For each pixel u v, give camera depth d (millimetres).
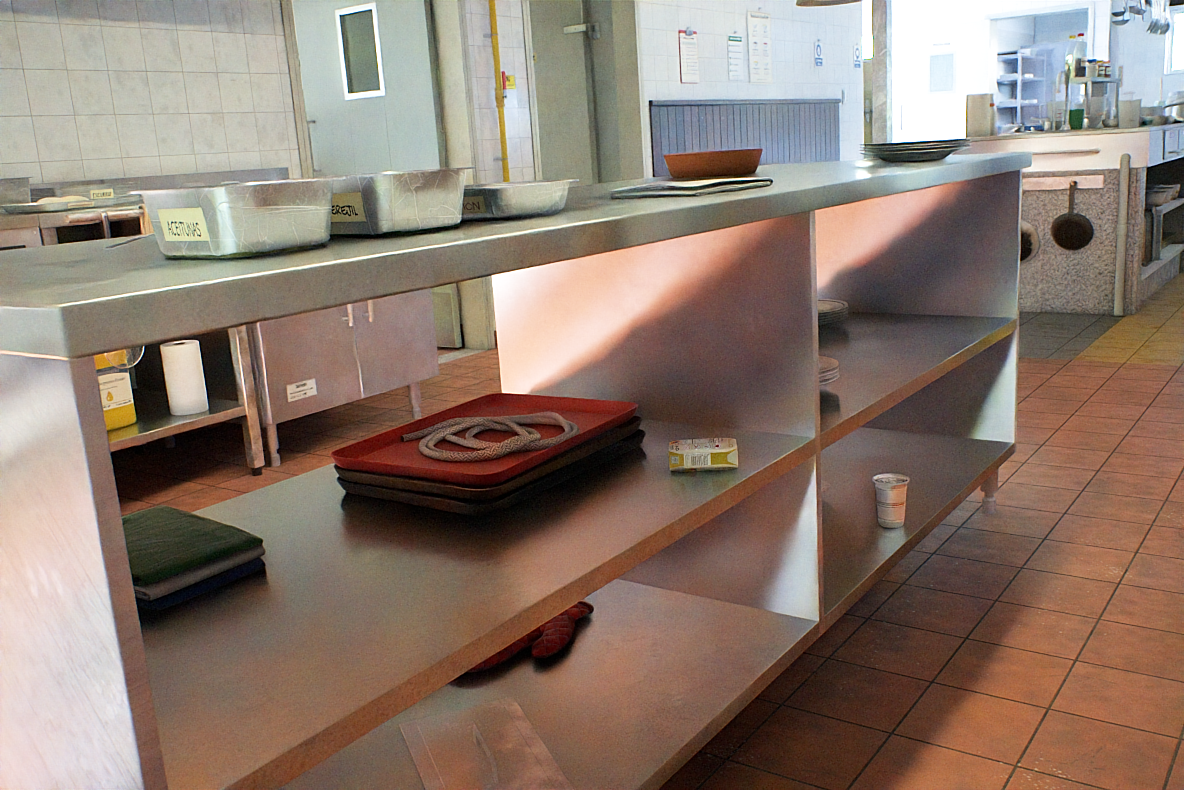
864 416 1924
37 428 783
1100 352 4589
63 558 803
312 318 3665
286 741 932
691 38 6960
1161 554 2463
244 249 984
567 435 1645
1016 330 2705
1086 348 4686
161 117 4014
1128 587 2303
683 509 1453
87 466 756
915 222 2791
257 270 859
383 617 1173
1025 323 5350
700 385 1862
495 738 1505
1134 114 5402
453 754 1472
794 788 1674
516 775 1413
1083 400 3836
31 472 802
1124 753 1708
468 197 1295
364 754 1510
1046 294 5588
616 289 1919
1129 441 3323
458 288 5888
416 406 4211
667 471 1626
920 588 2367
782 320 1746
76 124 3756
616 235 1222
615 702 1606
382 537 1422
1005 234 2670
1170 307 5522
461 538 1399
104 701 815
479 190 1281
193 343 3421
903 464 2647
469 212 1304
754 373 1797
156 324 768
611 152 7611
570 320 1993
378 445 1682
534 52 7693
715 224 1402
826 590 1949
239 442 4034
